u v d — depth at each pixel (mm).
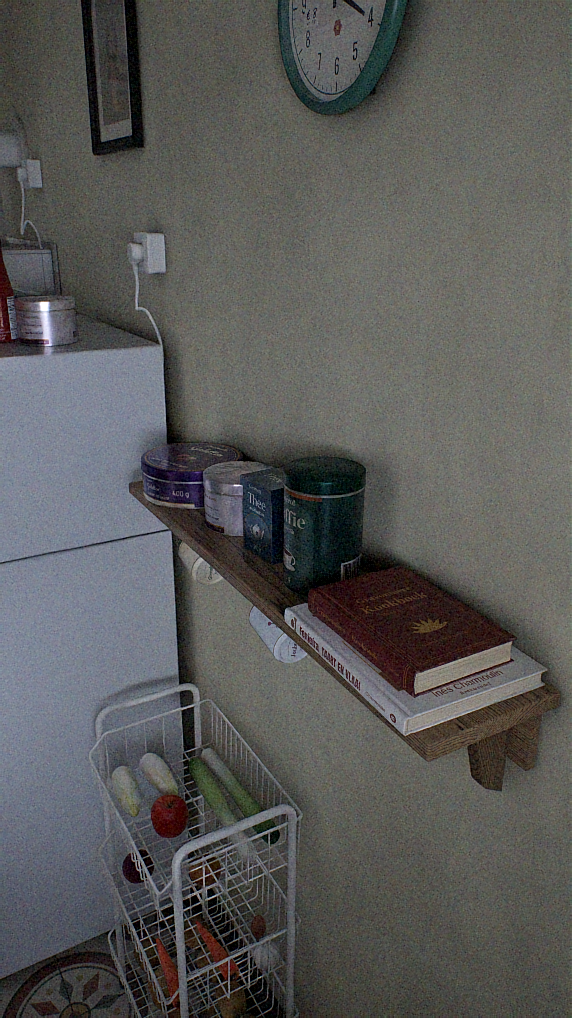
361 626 859
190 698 1969
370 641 837
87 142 1916
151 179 1597
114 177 1789
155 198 1596
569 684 826
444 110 839
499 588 895
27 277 2374
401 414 999
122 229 1803
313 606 938
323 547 1003
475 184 819
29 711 1710
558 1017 935
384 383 1020
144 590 1761
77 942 1995
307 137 1076
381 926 1288
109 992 1916
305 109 1069
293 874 1441
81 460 1586
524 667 841
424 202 892
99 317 2084
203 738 1933
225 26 1222
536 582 842
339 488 975
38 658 1680
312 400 1188
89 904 1975
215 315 1440
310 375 1180
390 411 1019
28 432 1513
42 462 1546
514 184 773
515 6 735
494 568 896
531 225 764
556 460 788
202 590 1755
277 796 1581
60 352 1504
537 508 822
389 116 919
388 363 1005
